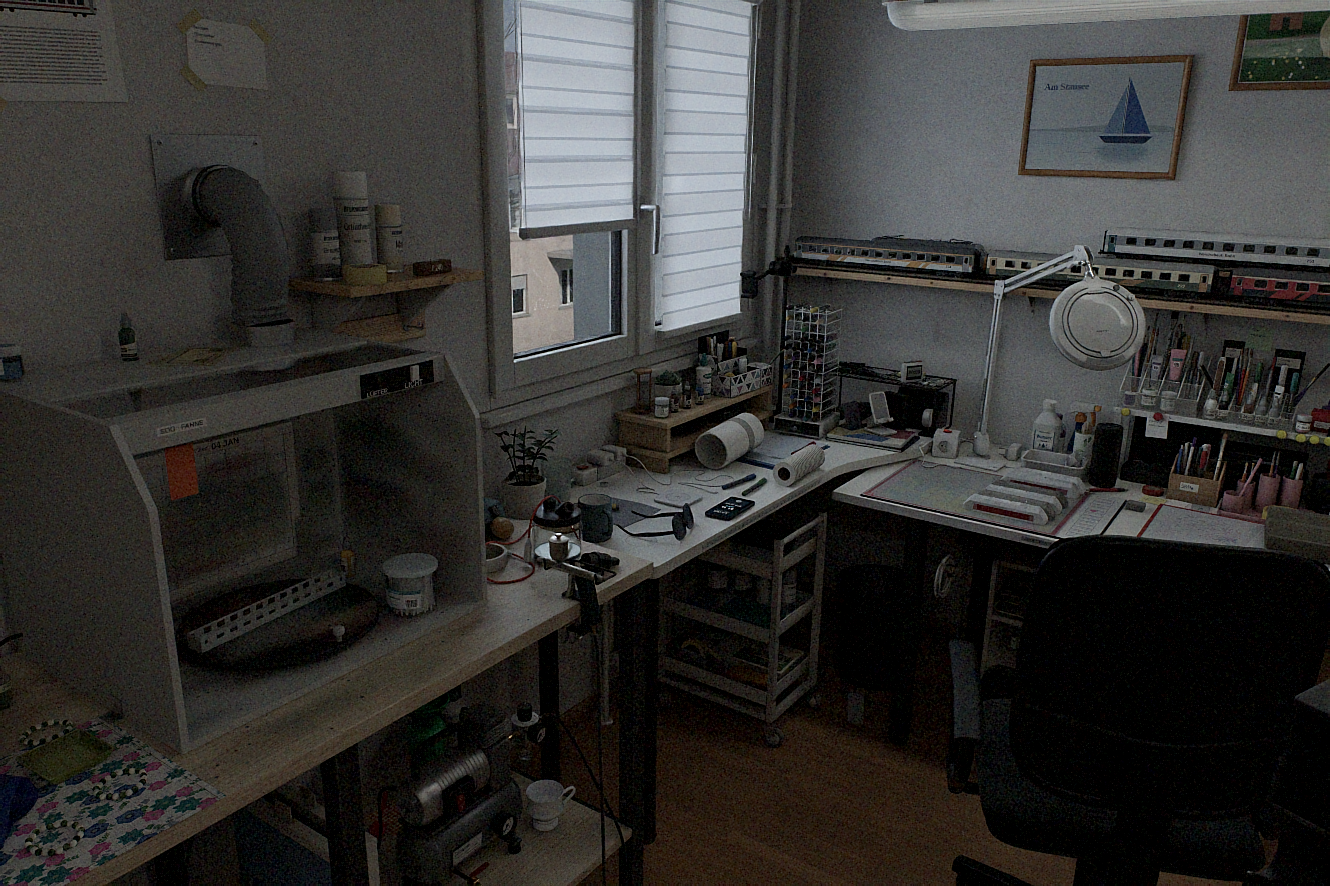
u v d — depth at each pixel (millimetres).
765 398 3256
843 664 3249
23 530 1508
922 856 2464
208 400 1409
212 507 1739
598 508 2322
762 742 2921
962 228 3217
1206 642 1597
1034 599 1668
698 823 2571
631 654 2040
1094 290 2523
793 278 3604
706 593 3058
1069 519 2631
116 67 1631
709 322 3139
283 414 1485
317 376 1557
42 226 1586
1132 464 3009
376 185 2091
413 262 2207
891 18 2436
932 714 3077
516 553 2045
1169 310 2926
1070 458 2902
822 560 2962
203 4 1732
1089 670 1671
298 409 1505
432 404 1770
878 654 3155
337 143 1998
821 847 2490
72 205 1617
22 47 1518
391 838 2111
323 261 1908
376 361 1832
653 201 2856
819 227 3501
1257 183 2731
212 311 1844
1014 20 2291
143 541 1294
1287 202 2702
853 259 3283
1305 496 2832
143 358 1664
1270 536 2396
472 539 1789
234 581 1794
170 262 1764
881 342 3464
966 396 3334
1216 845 1785
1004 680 3071
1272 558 1526
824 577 3811
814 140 3440
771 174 3296
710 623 2916
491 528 2094
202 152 1770
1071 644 1668
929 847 2496
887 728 3000
